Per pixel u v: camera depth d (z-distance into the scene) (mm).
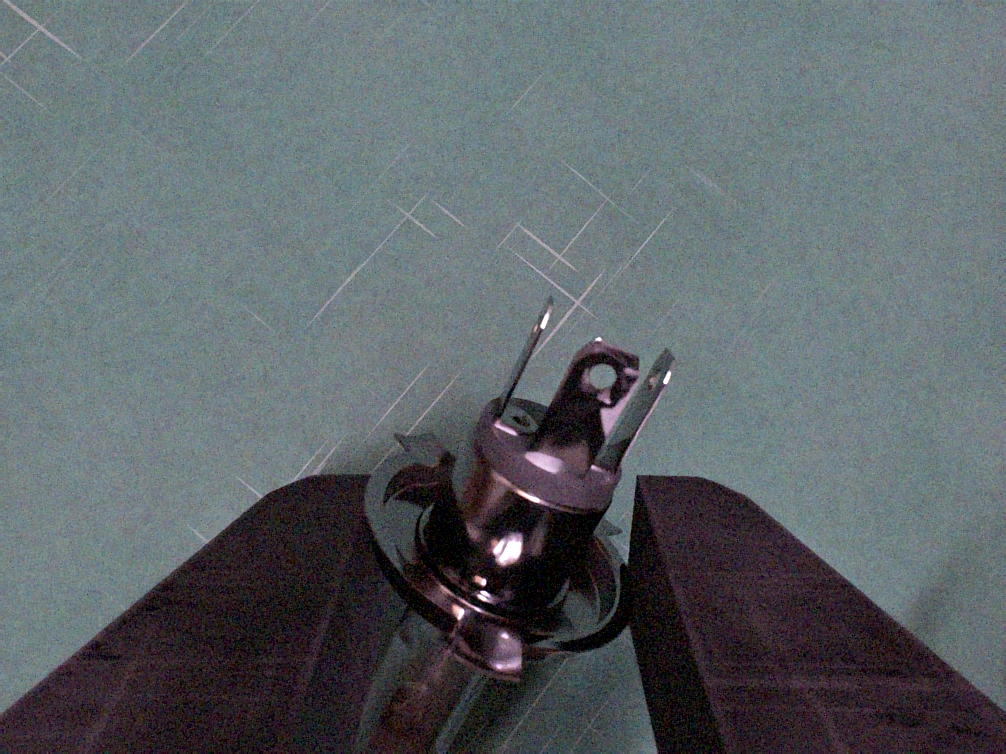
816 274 207
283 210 200
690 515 91
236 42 206
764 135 212
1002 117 217
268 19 208
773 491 197
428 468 108
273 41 207
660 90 212
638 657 98
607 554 106
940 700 64
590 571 107
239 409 191
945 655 193
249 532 88
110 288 194
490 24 212
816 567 81
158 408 190
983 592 196
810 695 64
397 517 99
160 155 200
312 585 78
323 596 77
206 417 190
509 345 198
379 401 194
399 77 208
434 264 200
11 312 191
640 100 211
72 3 205
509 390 86
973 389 205
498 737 183
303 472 190
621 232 205
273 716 62
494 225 203
